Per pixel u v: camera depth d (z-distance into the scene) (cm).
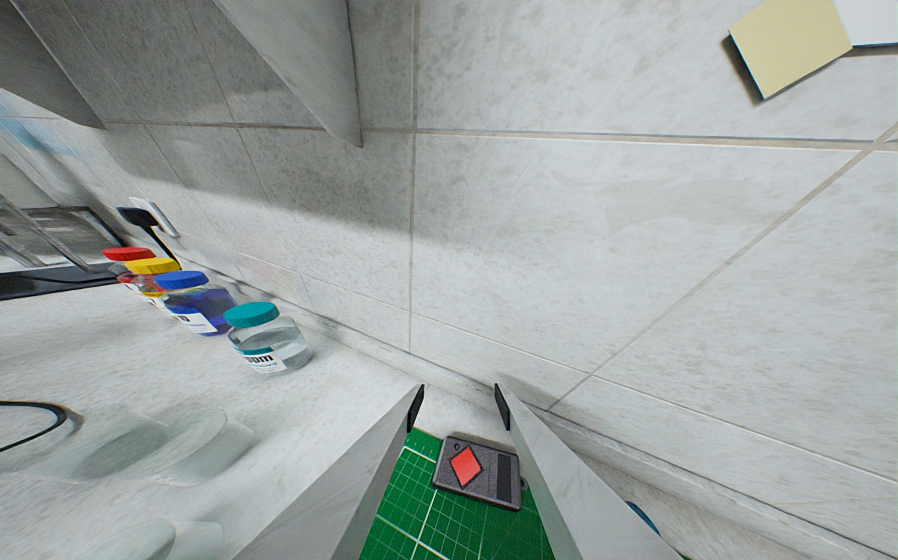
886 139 6.4
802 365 10.5
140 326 29.0
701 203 8.8
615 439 19.8
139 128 23.1
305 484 16.2
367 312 25.5
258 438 18.6
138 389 21.1
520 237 12.7
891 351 8.9
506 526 15.5
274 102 14.3
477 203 12.6
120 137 26.0
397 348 27.2
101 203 46.9
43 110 31.0
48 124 33.4
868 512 13.5
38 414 18.0
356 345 29.6
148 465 16.0
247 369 25.1
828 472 13.1
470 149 11.1
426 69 10.0
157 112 20.2
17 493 13.8
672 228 9.6
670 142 8.2
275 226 23.1
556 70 8.3
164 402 20.3
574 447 21.3
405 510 15.5
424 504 16.0
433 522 15.1
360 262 20.5
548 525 5.0
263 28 7.8
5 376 20.4
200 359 25.4
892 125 6.2
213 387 22.4
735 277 9.6
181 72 16.2
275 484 16.0
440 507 15.9
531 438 7.0
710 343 11.7
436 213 14.1
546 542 15.0
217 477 15.9
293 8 8.3
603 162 9.3
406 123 11.7
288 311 33.2
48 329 26.4
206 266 41.5
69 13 17.5
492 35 8.5
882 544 14.4
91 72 20.9
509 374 20.8
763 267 9.1
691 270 10.2
